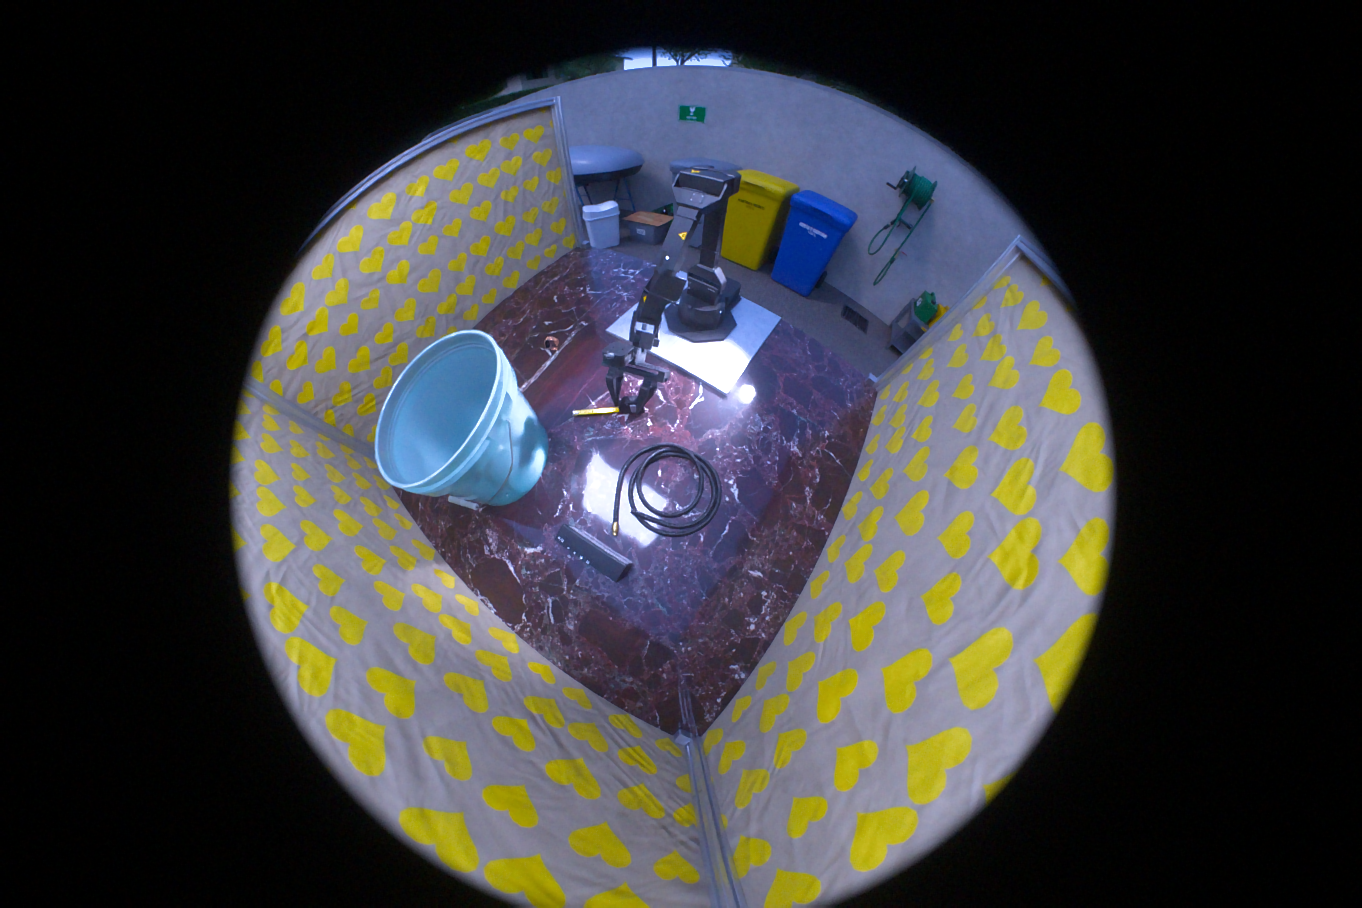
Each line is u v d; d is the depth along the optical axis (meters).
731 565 0.567
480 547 0.546
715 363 0.667
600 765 0.281
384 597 0.267
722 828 0.195
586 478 0.596
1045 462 0.110
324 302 0.173
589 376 0.659
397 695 0.156
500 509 0.569
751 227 1.497
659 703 0.488
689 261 1.911
